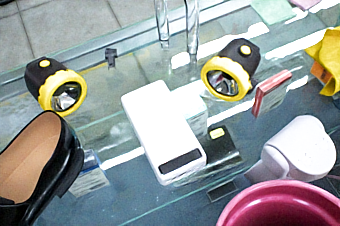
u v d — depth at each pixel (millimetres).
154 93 543
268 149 419
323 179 952
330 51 555
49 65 538
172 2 1990
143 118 524
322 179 952
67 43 1896
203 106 694
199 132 751
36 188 439
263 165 458
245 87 515
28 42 1916
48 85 512
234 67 507
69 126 463
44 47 1893
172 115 523
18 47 1904
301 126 423
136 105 535
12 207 421
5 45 1916
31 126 474
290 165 411
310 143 413
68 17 1986
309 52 594
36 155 499
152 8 1978
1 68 1843
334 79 533
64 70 541
